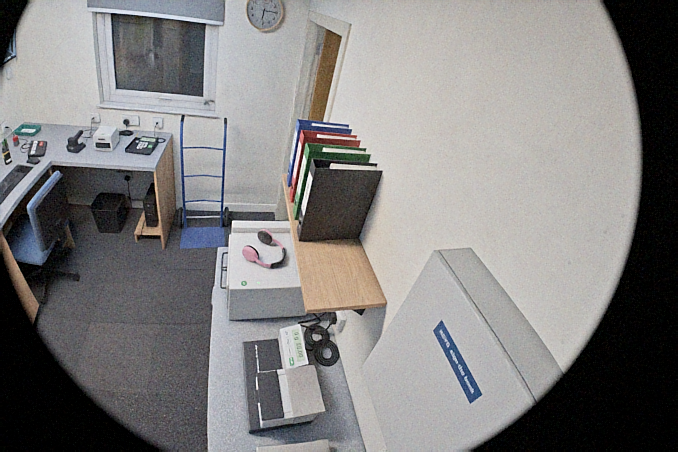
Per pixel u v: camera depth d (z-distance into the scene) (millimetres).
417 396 530
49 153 1913
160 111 2419
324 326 1283
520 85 483
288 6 2237
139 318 1920
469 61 608
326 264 948
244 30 2262
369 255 1005
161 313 1999
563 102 404
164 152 2336
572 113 389
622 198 308
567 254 380
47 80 2086
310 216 964
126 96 2381
